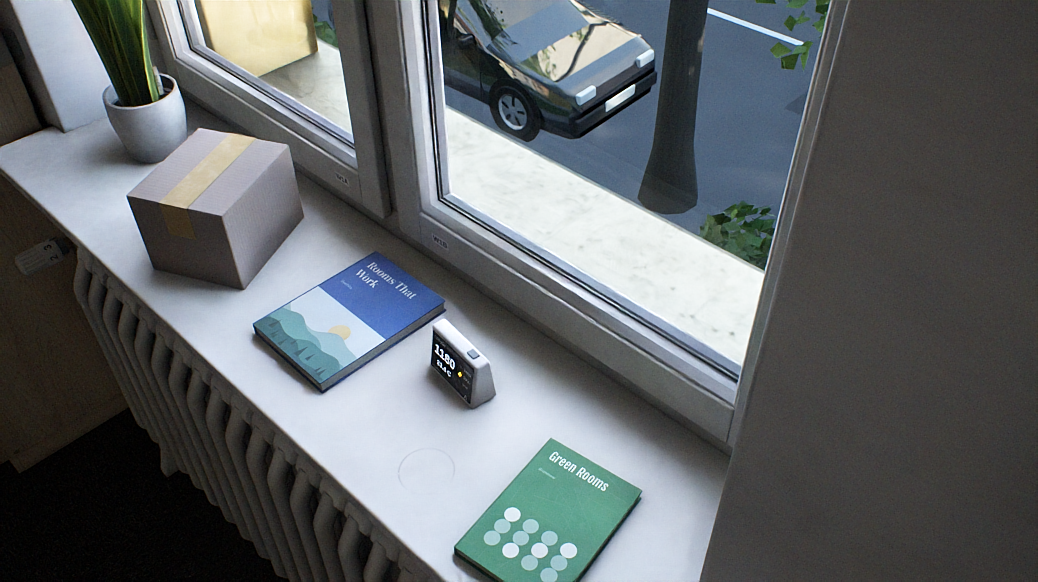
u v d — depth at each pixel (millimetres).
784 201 858
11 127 1738
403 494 1111
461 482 1124
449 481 1125
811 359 630
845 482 669
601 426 1189
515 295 1283
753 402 697
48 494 2094
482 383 1189
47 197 1579
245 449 1463
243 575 1936
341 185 1496
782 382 663
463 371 1193
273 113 1564
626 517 1082
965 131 467
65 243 1732
